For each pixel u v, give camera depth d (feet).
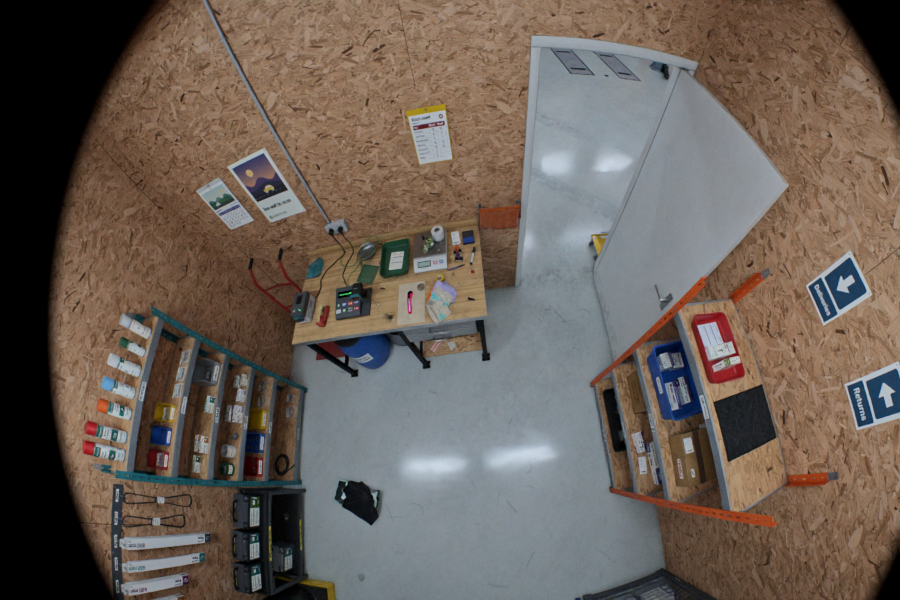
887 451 1.120
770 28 1.692
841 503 1.623
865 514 1.243
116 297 2.425
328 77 3.094
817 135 1.685
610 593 5.410
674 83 3.742
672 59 3.221
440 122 4.180
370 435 7.452
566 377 8.011
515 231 6.975
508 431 7.463
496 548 6.263
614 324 7.910
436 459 7.198
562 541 6.269
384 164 4.730
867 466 1.355
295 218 5.270
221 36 1.859
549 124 13.432
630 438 5.669
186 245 4.216
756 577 2.800
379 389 7.991
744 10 1.921
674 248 4.715
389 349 8.324
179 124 2.523
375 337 7.262
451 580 5.936
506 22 2.920
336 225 5.601
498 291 9.206
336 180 4.762
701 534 4.481
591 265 9.559
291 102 3.207
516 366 8.188
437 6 2.621
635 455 5.515
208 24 1.646
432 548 6.269
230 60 2.234
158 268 3.450
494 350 8.401
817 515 1.954
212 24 1.681
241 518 4.461
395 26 2.743
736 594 3.152
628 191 6.378
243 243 5.378
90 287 1.833
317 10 2.235
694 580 4.463
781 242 2.635
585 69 17.280
